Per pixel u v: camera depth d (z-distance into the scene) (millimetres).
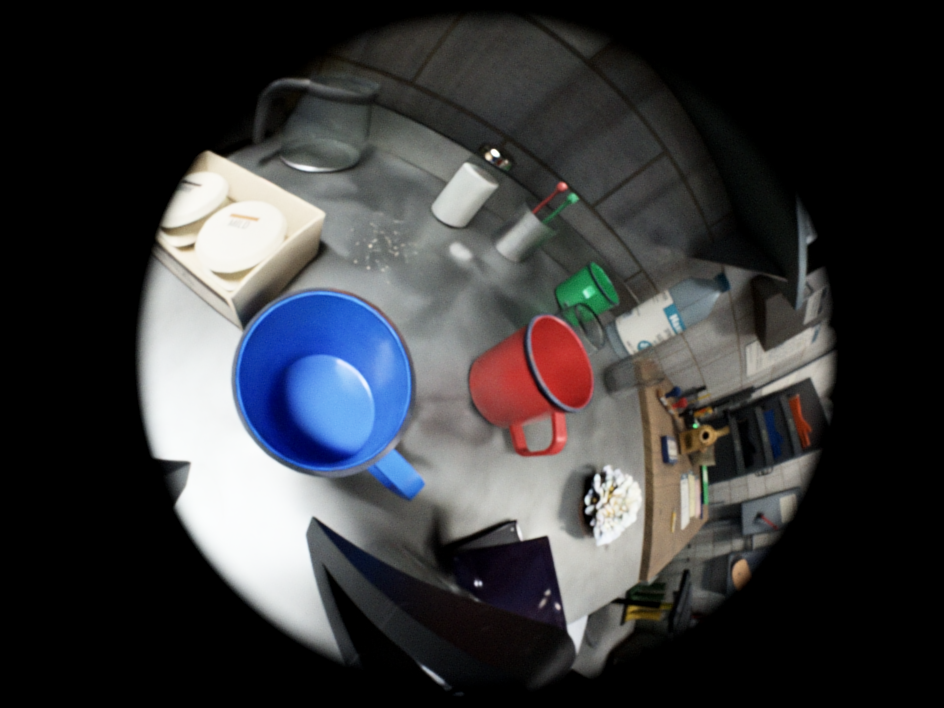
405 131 283
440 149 315
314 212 144
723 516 1246
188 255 89
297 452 118
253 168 147
